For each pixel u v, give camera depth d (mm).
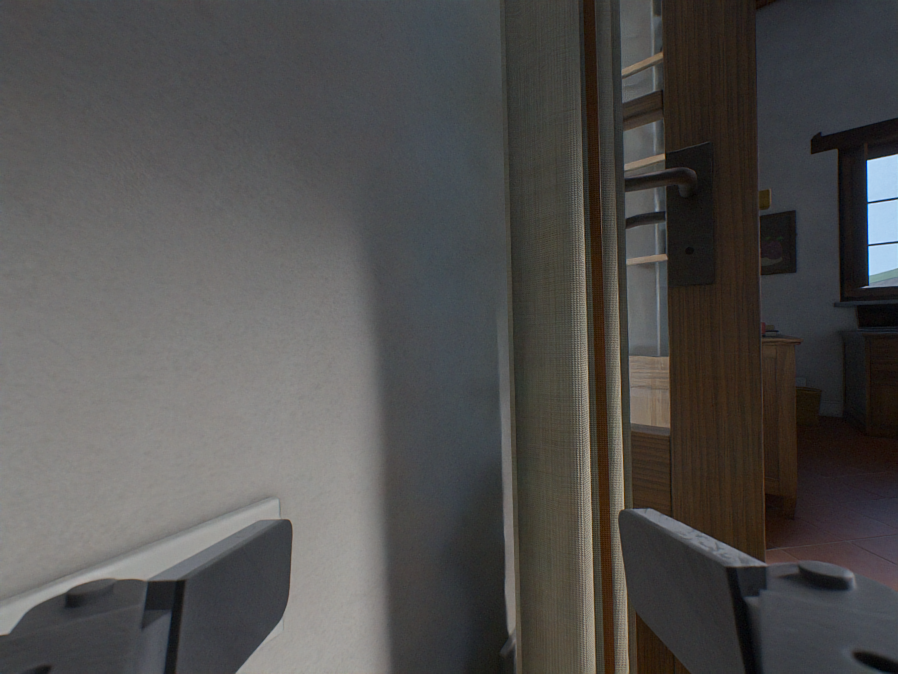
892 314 2827
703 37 402
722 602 54
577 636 263
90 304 152
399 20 303
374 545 273
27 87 139
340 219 253
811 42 3233
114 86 159
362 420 266
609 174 333
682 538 65
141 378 165
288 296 222
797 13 3284
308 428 231
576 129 258
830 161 3178
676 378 424
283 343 219
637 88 1578
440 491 338
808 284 3282
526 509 284
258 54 210
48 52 144
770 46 3401
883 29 2973
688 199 409
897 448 2378
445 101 353
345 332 255
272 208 215
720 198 396
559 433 265
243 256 201
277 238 217
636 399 1534
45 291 142
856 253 3075
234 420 196
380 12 286
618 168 358
